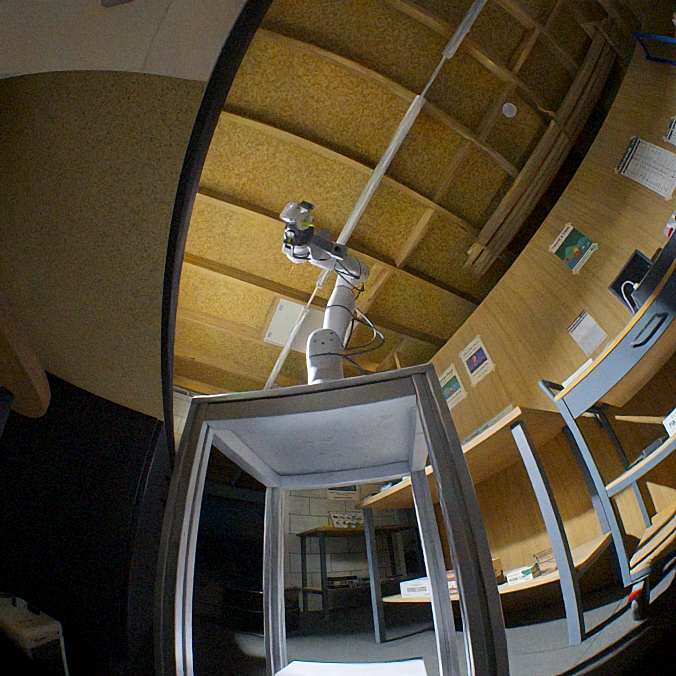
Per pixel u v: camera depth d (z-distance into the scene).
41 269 0.348
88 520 0.359
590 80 1.033
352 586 1.727
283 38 1.114
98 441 0.519
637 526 0.430
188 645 0.147
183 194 0.320
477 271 2.140
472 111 1.536
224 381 3.198
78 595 0.192
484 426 1.459
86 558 0.284
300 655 0.596
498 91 1.413
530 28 0.988
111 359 0.510
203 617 0.917
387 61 1.335
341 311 0.912
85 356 0.502
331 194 1.932
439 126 1.624
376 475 0.663
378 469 0.676
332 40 1.233
